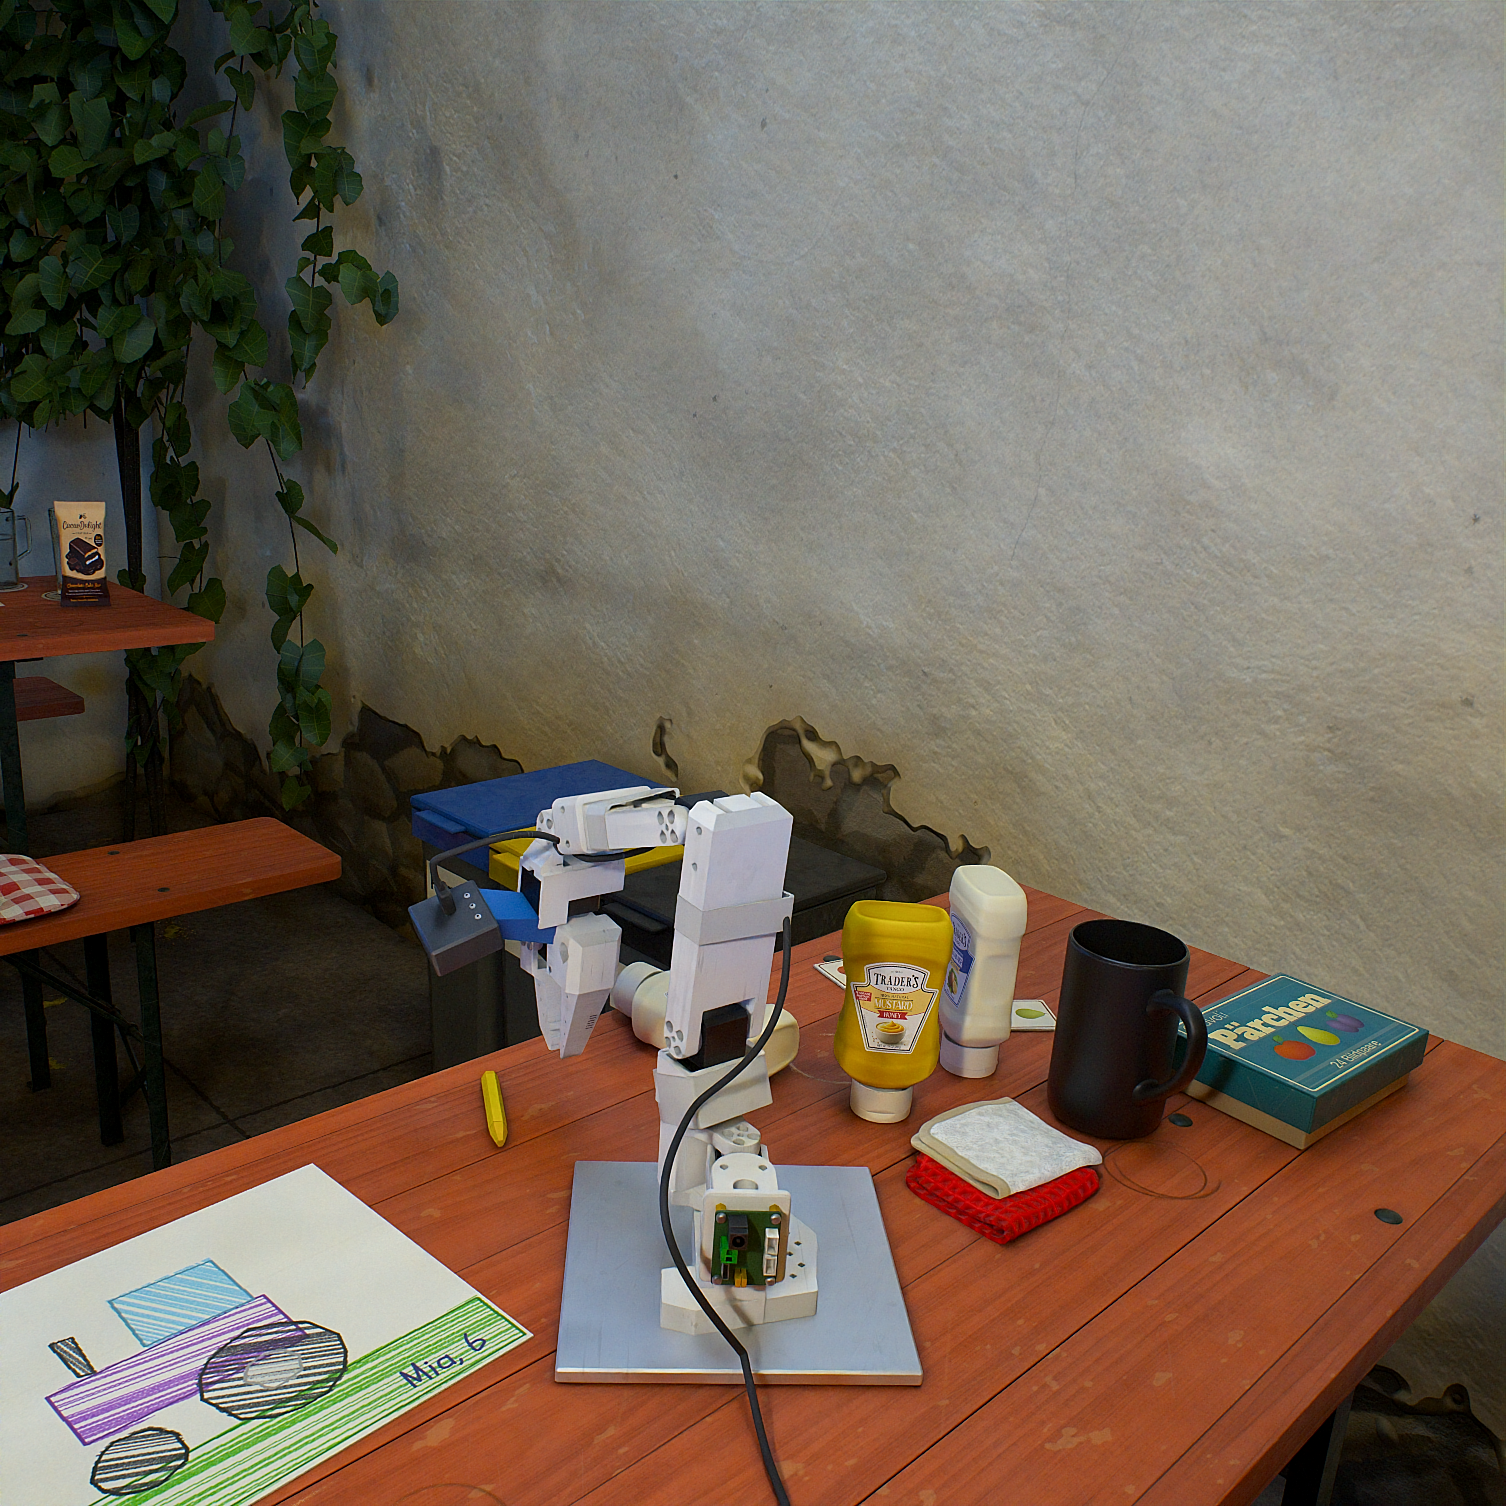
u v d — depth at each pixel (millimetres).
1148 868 1691
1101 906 1746
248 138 2971
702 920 710
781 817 720
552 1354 700
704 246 2063
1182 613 1608
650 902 1775
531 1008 1976
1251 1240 834
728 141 1998
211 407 3283
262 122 2919
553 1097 938
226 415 3237
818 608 2010
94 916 1861
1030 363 1702
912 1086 939
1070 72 1607
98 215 2490
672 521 2201
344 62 2664
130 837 3327
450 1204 815
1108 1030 909
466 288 2499
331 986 2757
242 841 2160
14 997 2625
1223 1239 833
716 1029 745
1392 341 1406
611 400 2263
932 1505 624
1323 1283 799
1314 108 1423
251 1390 661
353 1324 709
